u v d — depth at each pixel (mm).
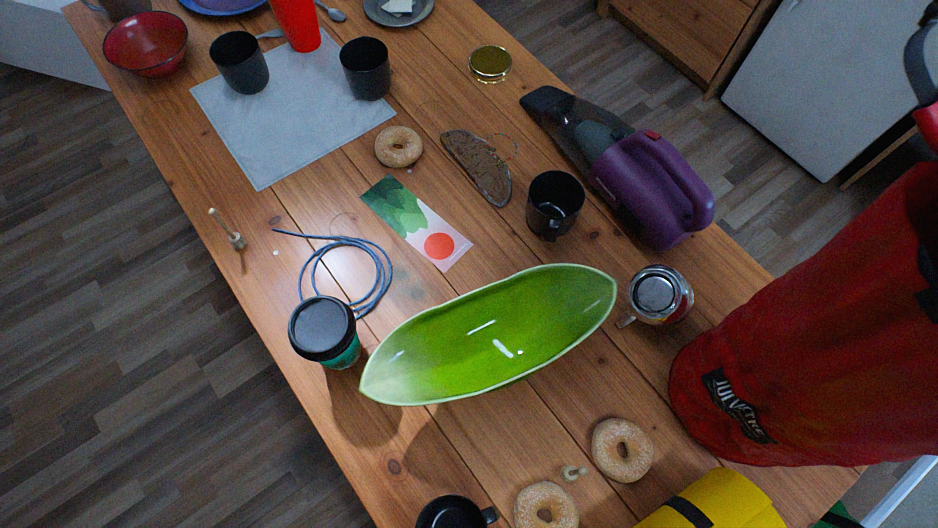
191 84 990
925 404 360
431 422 732
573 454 714
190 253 1686
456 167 912
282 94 978
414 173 904
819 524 978
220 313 1601
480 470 706
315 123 949
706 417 649
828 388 430
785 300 476
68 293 1629
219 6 1075
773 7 1619
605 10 2092
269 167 909
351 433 726
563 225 796
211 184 896
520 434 725
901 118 1468
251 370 1528
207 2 1080
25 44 1709
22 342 1564
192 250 1691
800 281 453
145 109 965
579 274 708
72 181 1802
